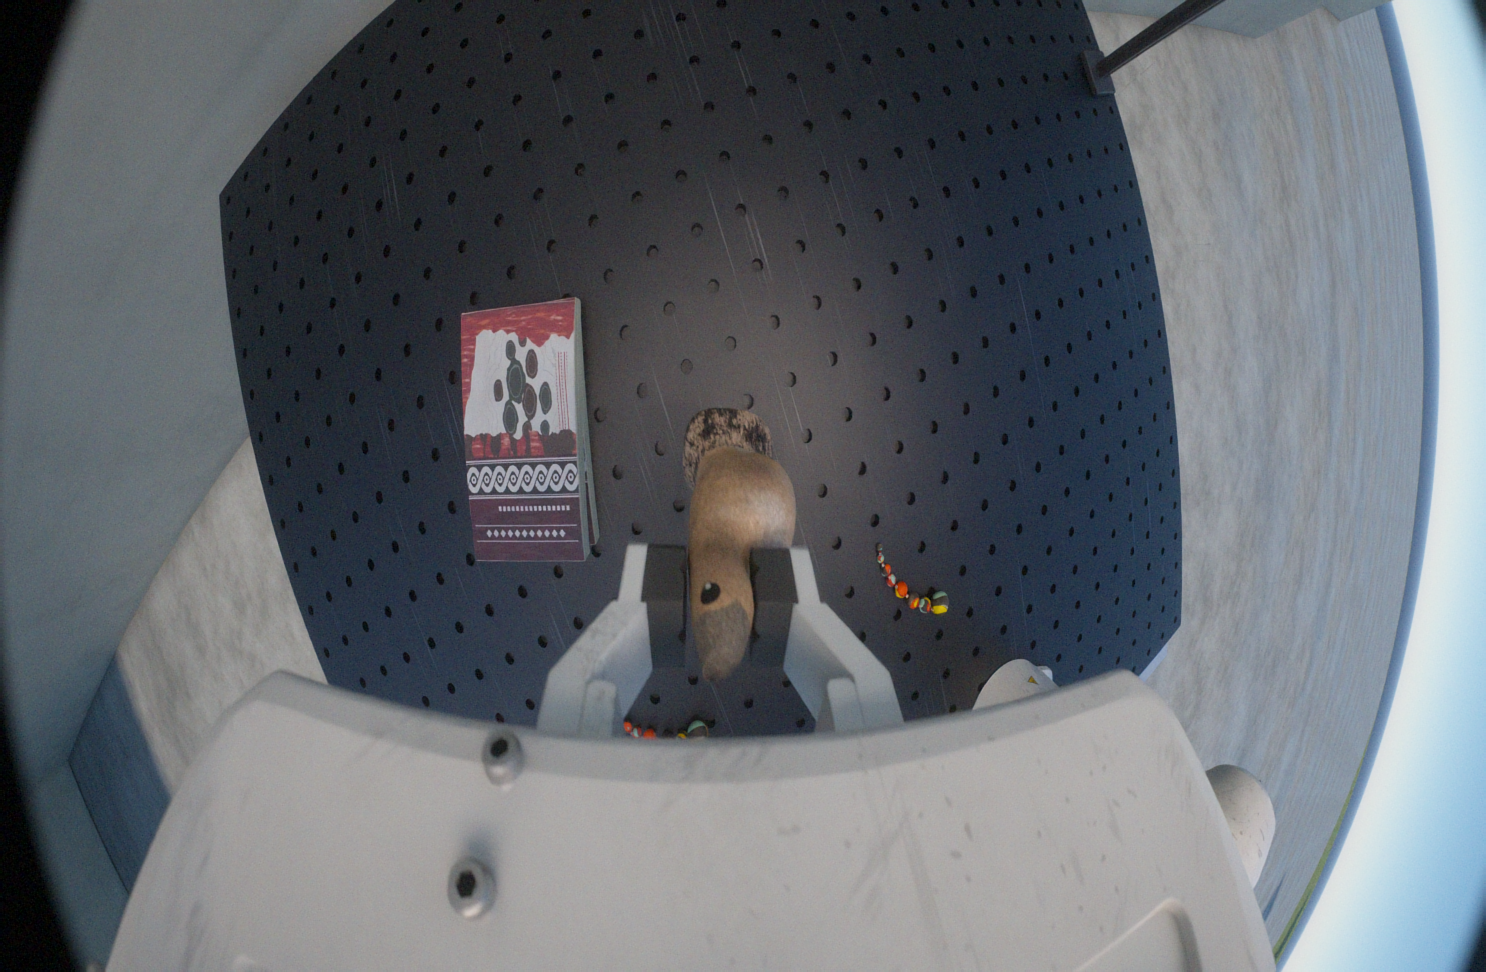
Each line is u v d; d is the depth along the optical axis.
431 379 0.390
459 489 0.409
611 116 0.393
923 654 0.525
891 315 0.468
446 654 0.424
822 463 0.473
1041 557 0.543
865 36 0.424
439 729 0.051
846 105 0.432
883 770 0.058
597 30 0.376
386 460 0.388
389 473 0.390
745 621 0.086
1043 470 0.527
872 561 0.497
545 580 0.437
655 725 0.476
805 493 0.474
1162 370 0.558
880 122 0.440
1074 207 0.495
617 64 0.385
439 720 0.052
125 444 0.355
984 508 0.521
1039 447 0.522
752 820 0.052
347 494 0.381
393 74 0.331
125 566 0.529
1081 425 0.532
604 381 0.426
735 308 0.439
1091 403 0.532
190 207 0.281
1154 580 0.605
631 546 0.098
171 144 0.192
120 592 0.548
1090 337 0.524
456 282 0.384
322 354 0.355
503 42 0.356
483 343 0.362
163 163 0.193
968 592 0.526
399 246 0.364
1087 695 0.069
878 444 0.482
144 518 0.543
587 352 0.419
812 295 0.451
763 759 0.058
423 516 0.404
